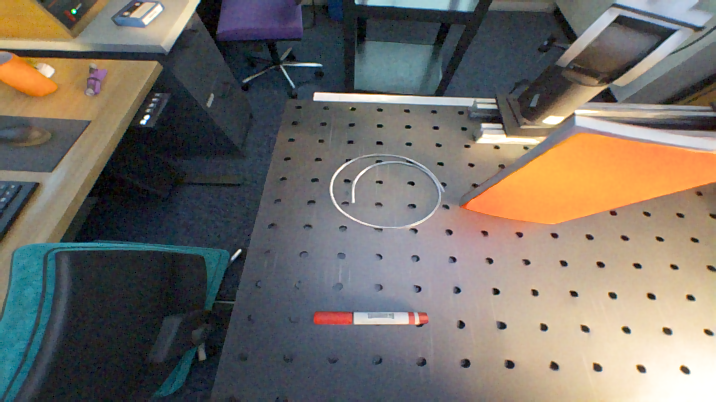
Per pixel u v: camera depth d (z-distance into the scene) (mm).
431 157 418
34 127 551
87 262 289
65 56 794
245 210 1286
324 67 1815
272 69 1643
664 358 291
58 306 245
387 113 463
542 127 405
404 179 397
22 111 616
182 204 1295
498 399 271
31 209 497
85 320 265
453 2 1019
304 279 325
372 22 2092
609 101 1670
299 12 1344
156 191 940
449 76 1280
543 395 273
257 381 274
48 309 243
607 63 294
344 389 273
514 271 334
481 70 1831
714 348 297
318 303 312
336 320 288
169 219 1256
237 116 1323
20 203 492
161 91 939
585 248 350
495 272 333
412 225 359
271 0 1371
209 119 1102
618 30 278
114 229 1227
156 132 1213
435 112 473
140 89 660
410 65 1549
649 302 319
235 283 1122
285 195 380
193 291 551
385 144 429
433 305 313
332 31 2022
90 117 611
